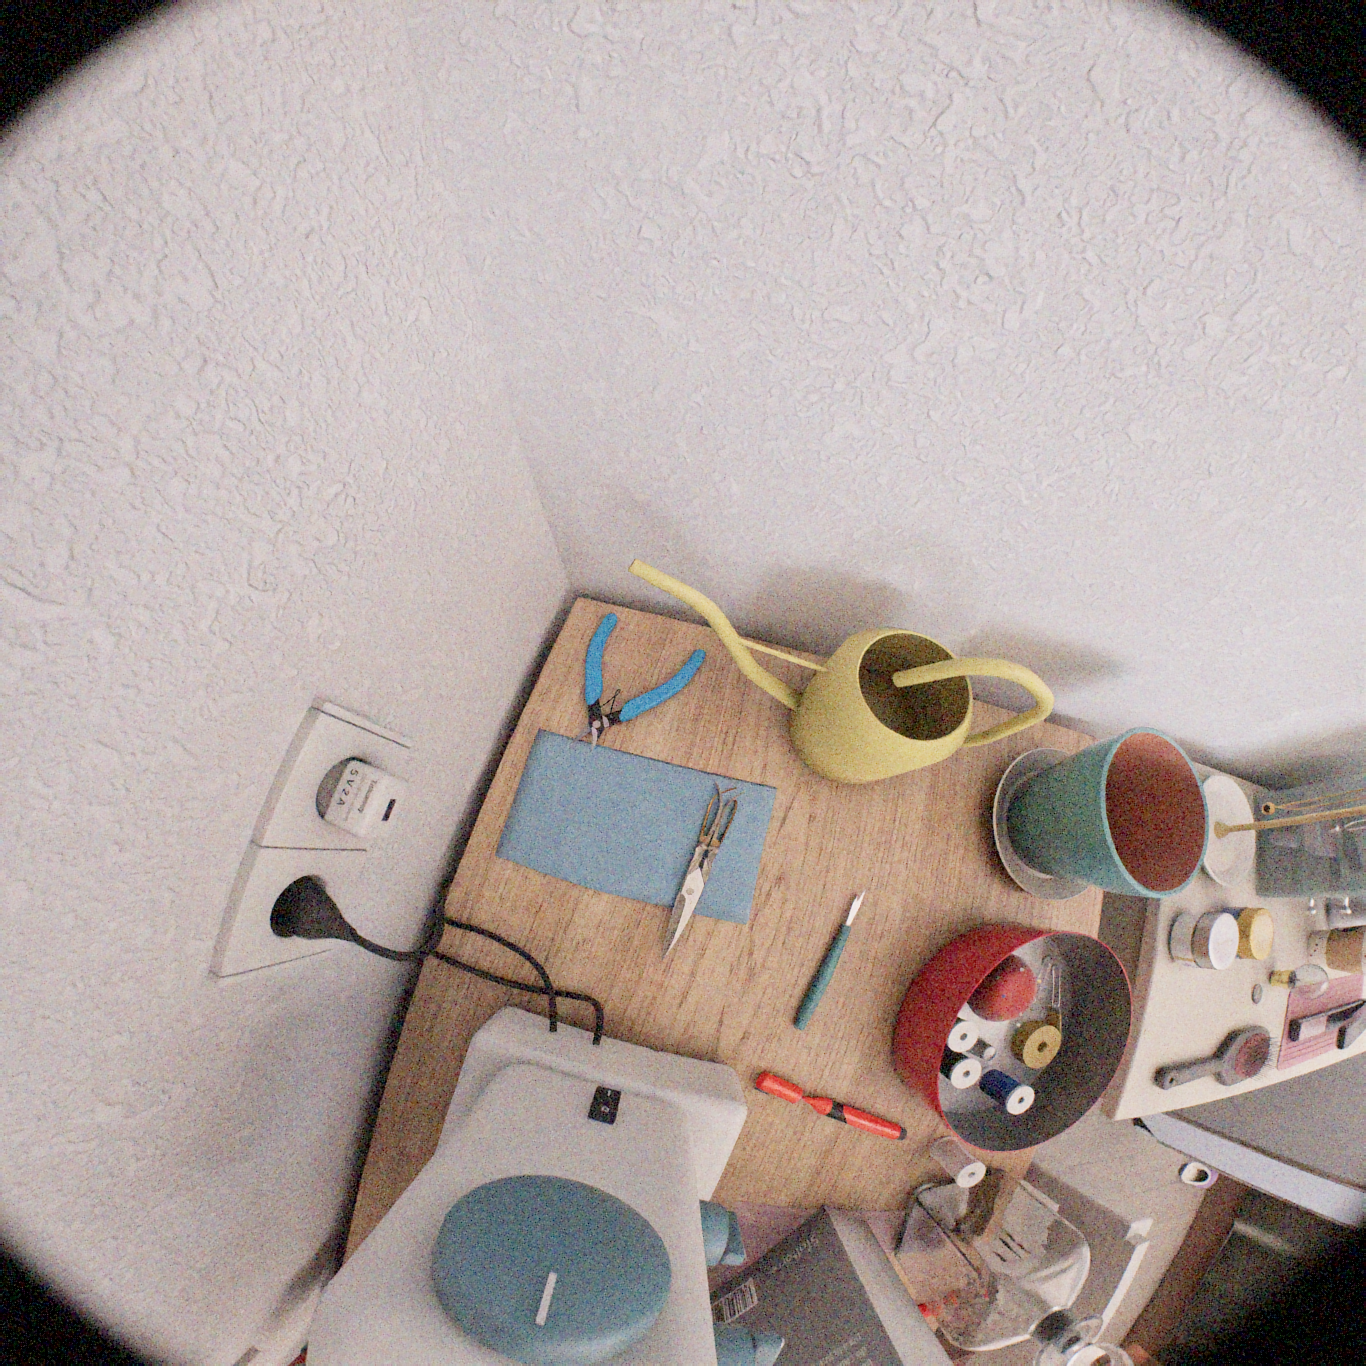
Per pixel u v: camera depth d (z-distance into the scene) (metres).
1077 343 0.110
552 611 0.418
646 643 0.394
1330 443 0.073
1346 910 0.181
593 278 0.148
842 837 0.331
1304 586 0.134
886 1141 0.228
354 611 0.181
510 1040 0.216
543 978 0.271
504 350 0.194
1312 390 0.064
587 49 0.053
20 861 0.053
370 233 0.095
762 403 0.196
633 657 0.388
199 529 0.097
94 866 0.077
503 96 0.070
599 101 0.073
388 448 0.163
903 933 0.300
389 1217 0.070
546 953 0.294
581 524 0.336
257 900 0.142
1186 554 0.169
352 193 0.078
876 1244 0.164
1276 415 0.082
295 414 0.113
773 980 0.288
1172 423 0.116
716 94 0.067
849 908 0.309
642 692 0.376
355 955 0.229
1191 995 0.235
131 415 0.063
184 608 0.101
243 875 0.138
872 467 0.213
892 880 0.317
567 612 0.458
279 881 0.154
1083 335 0.106
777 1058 0.263
